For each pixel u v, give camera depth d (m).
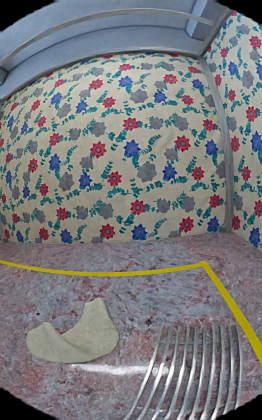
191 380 0.071
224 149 0.506
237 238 0.488
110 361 0.128
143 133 0.512
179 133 0.508
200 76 0.429
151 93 0.468
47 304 0.245
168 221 0.588
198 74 0.426
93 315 0.221
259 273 0.260
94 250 0.542
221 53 0.239
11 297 0.230
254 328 0.122
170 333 0.172
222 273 0.315
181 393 0.053
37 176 0.549
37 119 0.485
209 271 0.338
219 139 0.506
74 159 0.535
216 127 0.494
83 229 0.600
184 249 0.486
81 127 0.504
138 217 0.586
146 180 0.553
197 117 0.488
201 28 0.378
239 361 0.070
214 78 0.399
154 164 0.539
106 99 0.476
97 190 0.563
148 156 0.532
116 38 0.659
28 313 0.199
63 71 0.419
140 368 0.114
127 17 0.397
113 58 0.411
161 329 0.184
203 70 0.412
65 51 0.680
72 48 0.674
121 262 0.447
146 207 0.577
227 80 0.325
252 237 0.412
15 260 0.430
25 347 0.106
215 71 0.360
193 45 0.654
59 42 0.602
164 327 0.196
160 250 0.503
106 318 0.208
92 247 0.570
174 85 0.453
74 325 0.198
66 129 0.504
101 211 0.582
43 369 0.076
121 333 0.190
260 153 0.321
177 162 0.536
